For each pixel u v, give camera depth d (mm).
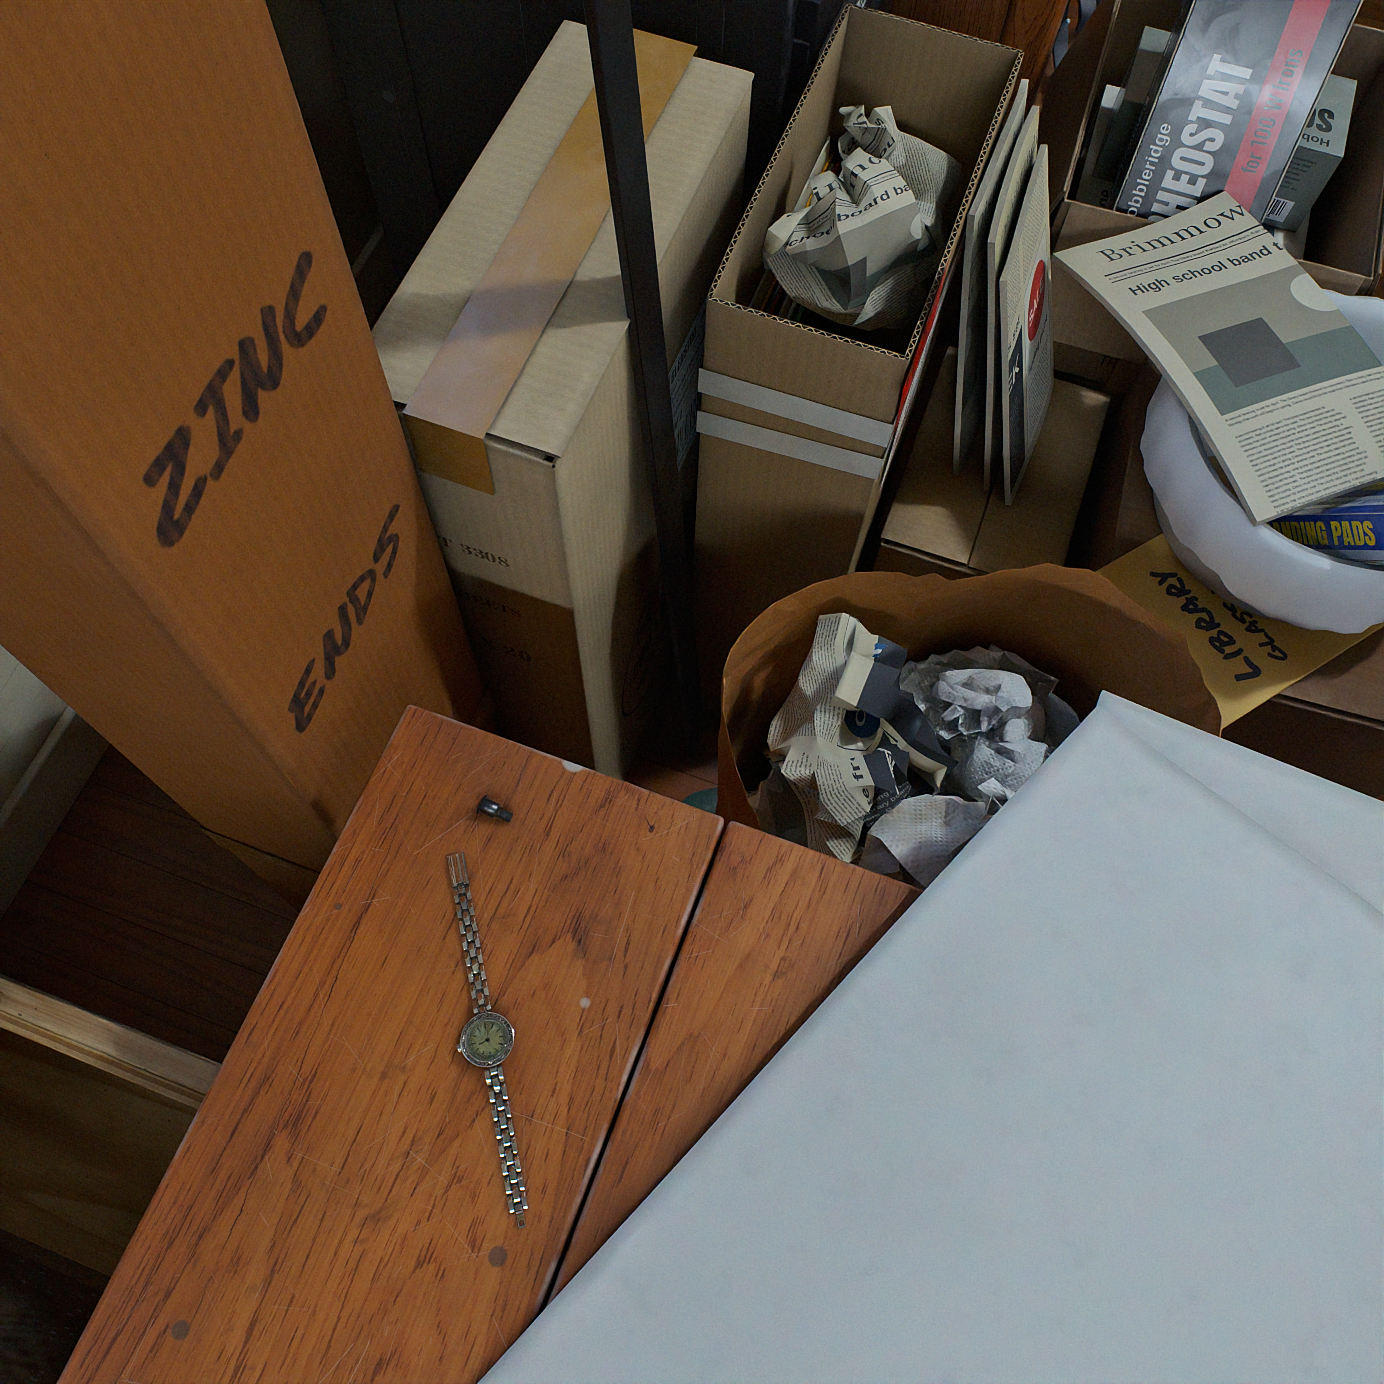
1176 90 939
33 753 1164
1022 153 858
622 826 615
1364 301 907
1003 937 570
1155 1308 507
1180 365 855
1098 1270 512
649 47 782
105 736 730
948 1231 516
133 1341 515
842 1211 523
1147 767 621
